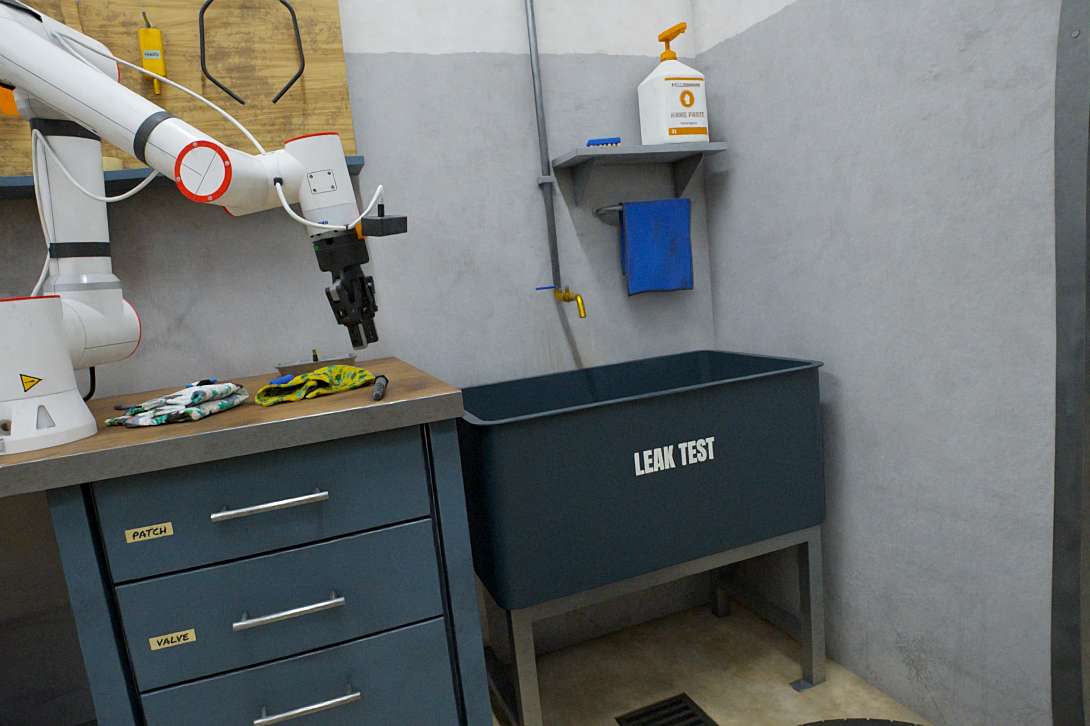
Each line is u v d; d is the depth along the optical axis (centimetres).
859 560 163.0
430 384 115.1
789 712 158.5
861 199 146.3
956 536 136.2
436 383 115.6
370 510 106.2
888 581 155.2
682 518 145.3
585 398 185.7
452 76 169.0
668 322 198.8
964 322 127.7
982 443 127.8
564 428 133.0
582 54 180.8
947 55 121.4
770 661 179.7
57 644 149.3
